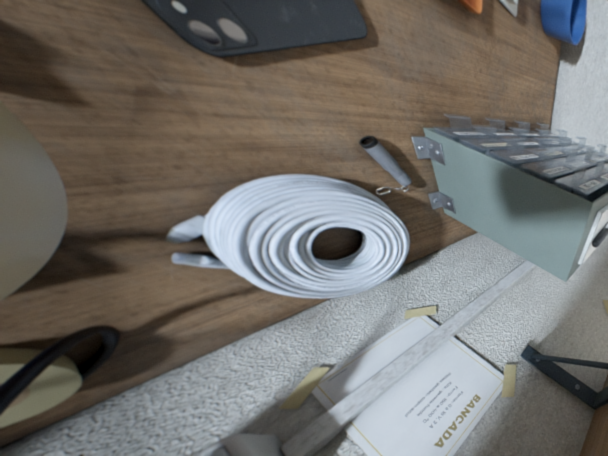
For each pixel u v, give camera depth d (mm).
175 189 173
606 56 449
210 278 211
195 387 217
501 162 272
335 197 227
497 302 390
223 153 184
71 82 129
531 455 240
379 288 353
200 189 183
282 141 207
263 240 196
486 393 272
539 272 482
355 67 224
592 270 538
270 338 264
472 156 291
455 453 226
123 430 187
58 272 152
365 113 248
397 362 264
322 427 207
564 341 362
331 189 226
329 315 302
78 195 145
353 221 253
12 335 149
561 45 477
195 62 156
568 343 361
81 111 135
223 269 215
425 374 271
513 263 484
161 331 202
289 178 209
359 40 217
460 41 295
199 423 200
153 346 202
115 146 148
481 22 306
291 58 189
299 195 204
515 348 331
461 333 329
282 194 197
